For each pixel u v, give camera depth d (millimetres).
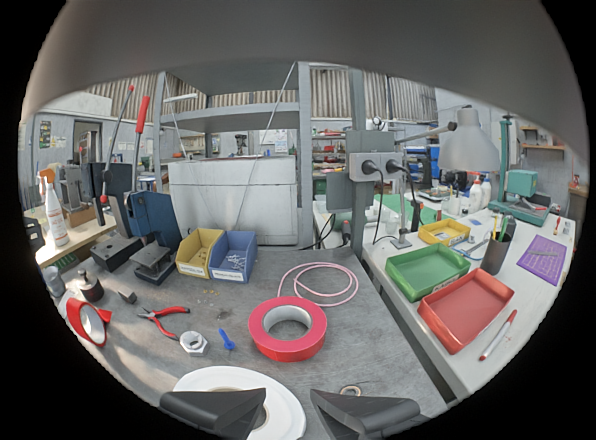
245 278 357
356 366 133
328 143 6025
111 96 2427
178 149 5708
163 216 388
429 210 873
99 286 131
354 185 527
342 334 209
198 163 566
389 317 228
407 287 273
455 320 149
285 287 355
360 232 522
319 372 130
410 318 218
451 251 340
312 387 100
